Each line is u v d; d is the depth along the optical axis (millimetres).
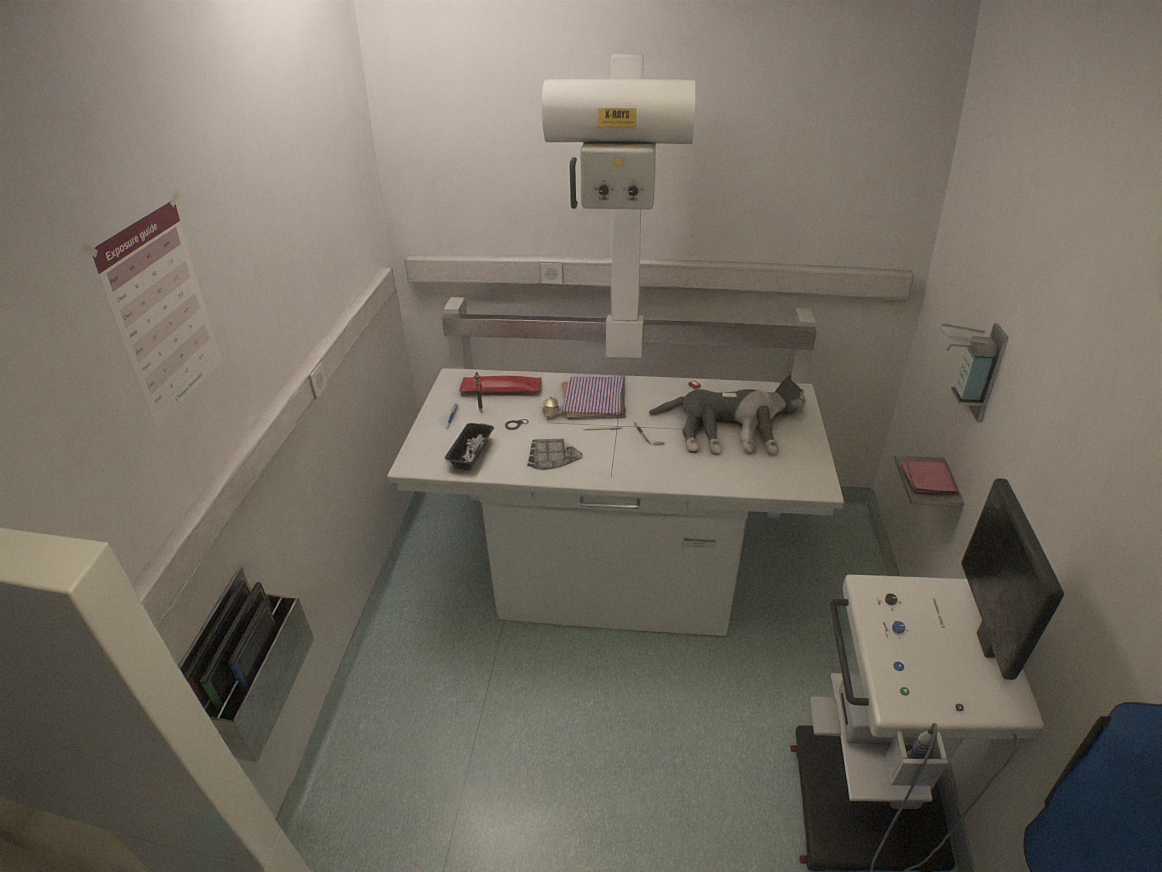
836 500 2175
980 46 2105
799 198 2552
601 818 2179
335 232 2365
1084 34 1496
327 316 2350
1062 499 1641
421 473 2343
